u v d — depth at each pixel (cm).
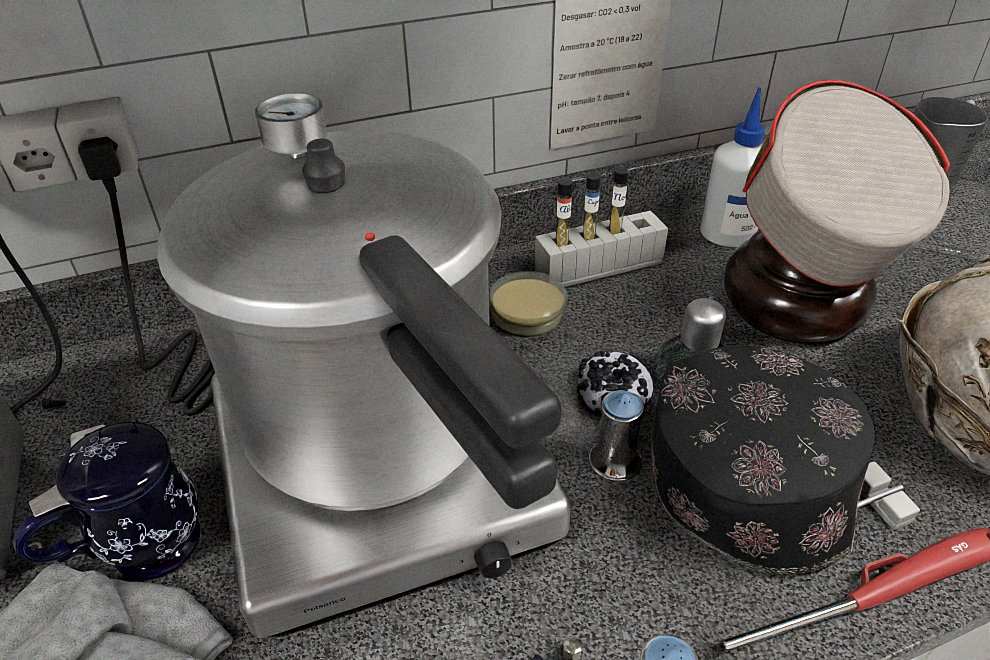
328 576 56.3
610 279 93.9
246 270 46.7
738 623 59.4
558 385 79.9
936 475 70.1
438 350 40.1
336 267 46.6
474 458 41.6
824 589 61.5
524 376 37.4
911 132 75.0
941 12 103.7
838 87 76.9
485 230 50.9
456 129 88.6
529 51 85.7
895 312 88.3
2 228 76.8
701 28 91.8
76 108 71.0
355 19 76.6
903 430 74.4
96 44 69.5
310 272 46.3
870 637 58.3
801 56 99.9
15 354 83.7
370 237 48.0
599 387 75.3
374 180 52.9
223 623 60.0
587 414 76.7
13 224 76.9
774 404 62.7
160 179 79.7
